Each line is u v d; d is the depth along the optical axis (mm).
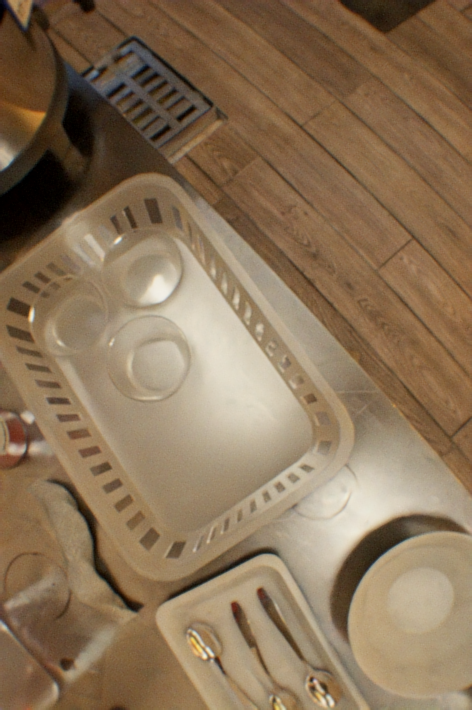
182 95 727
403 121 1397
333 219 1376
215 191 1406
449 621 491
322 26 1451
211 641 505
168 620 494
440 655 473
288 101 1425
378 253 1358
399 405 1312
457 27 1426
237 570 494
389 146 1392
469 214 1355
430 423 1302
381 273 1352
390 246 1358
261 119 1423
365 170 1386
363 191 1380
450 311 1329
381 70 1421
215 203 1401
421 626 495
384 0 1446
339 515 516
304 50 1443
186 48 1469
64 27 1514
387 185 1378
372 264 1356
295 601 489
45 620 522
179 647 489
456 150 1378
